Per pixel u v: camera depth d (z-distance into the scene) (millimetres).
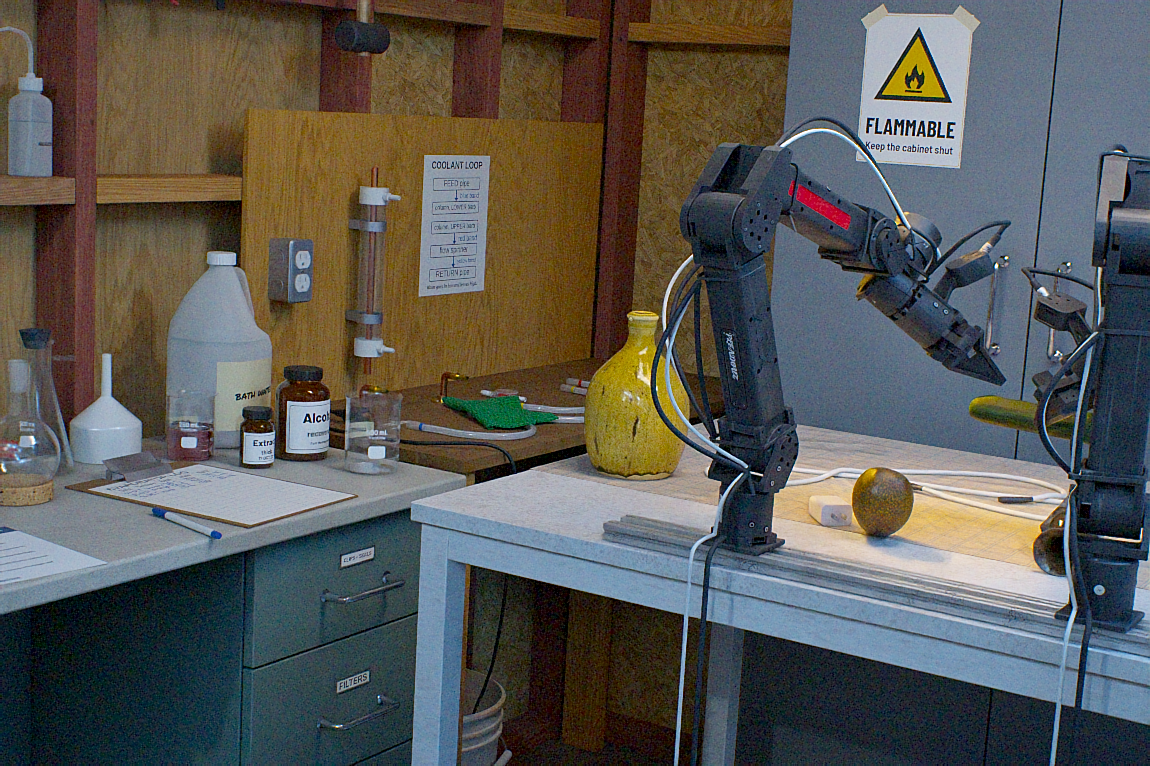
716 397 3230
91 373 2521
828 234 1867
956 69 2684
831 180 2824
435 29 3220
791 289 2887
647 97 3632
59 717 2418
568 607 3743
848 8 2775
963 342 1931
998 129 2658
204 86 2749
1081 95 2581
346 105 2945
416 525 2441
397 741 2475
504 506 2079
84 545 1995
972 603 1712
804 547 1964
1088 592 1646
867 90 2771
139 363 2715
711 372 3617
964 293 2717
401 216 3051
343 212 2919
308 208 2844
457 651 2116
